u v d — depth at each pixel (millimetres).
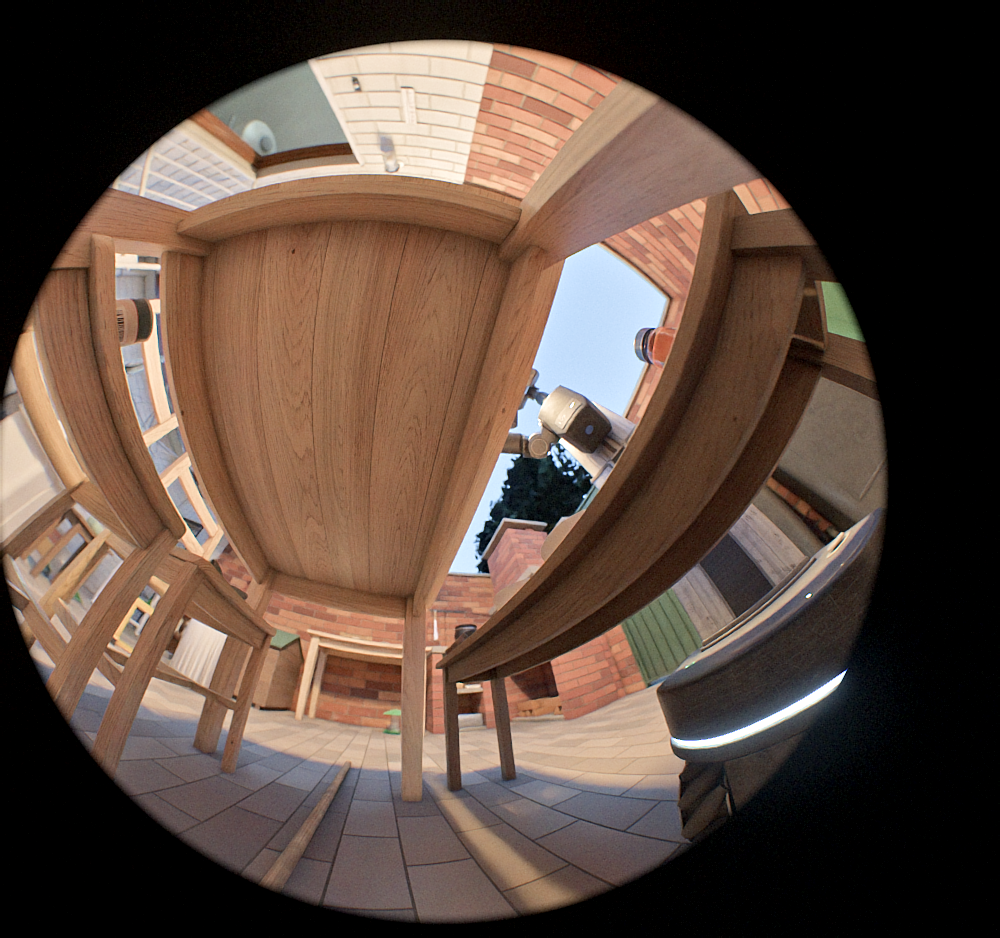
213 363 279
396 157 480
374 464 439
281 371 316
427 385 354
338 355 313
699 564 265
